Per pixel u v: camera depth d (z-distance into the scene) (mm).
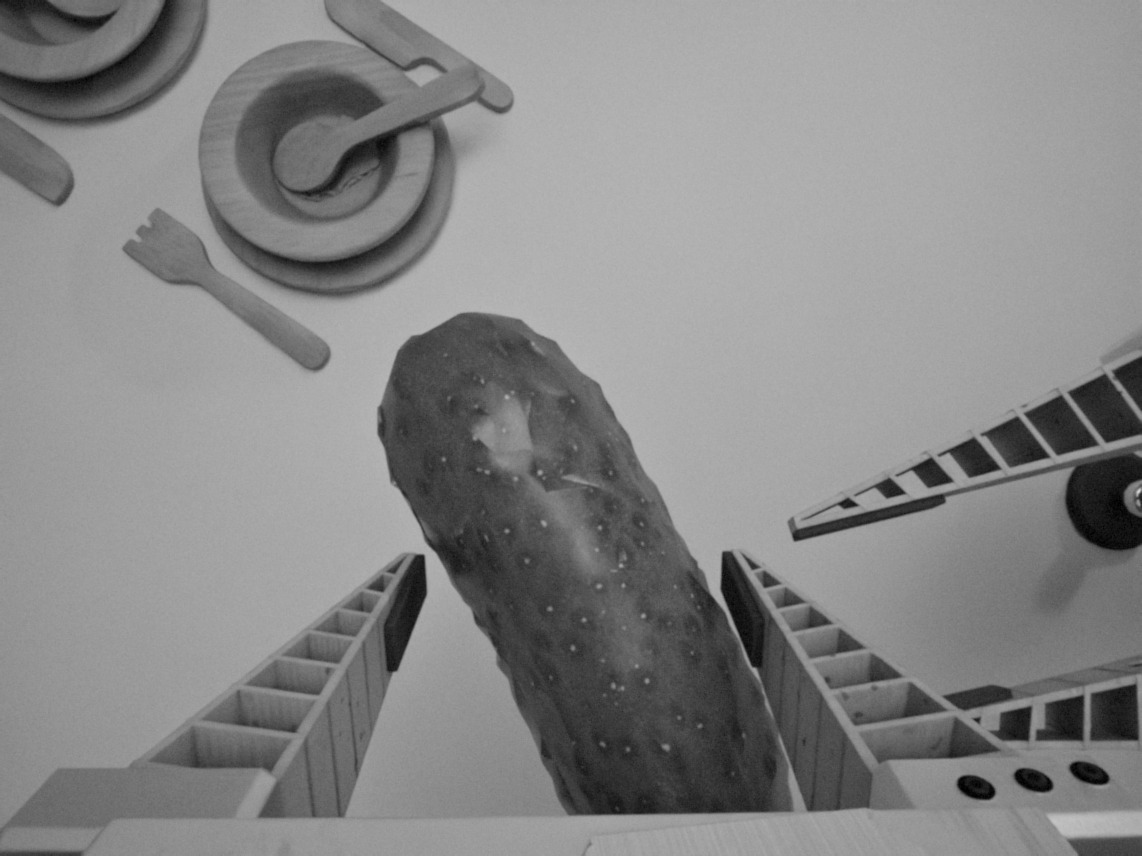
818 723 111
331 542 405
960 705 158
